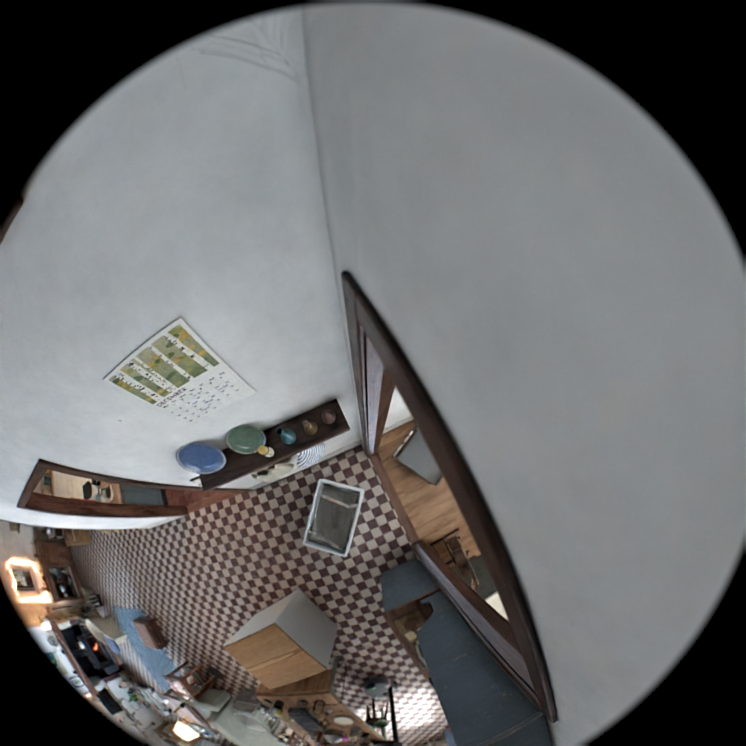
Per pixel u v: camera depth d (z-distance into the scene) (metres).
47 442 0.255
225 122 0.107
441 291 0.174
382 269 0.256
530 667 0.158
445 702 0.310
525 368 0.126
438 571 1.279
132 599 1.534
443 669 0.505
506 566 0.215
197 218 0.227
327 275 0.481
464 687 0.355
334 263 0.443
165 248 0.234
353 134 0.130
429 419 0.289
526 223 0.074
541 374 0.114
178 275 0.293
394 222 0.178
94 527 1.085
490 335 0.145
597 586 0.079
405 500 2.271
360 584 1.967
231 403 0.741
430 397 0.297
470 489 0.254
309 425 1.032
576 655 0.076
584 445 0.095
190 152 0.122
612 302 0.054
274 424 1.085
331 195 0.268
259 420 0.973
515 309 0.113
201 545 2.050
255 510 2.234
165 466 0.891
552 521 0.135
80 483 1.141
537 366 0.115
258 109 0.109
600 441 0.082
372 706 1.129
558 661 0.104
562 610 0.119
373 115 0.092
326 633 1.525
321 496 2.105
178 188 0.162
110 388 0.368
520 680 0.221
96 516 0.880
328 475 2.371
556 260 0.071
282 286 0.452
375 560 2.060
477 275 0.128
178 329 0.385
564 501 0.119
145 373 0.414
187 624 1.580
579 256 0.058
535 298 0.095
